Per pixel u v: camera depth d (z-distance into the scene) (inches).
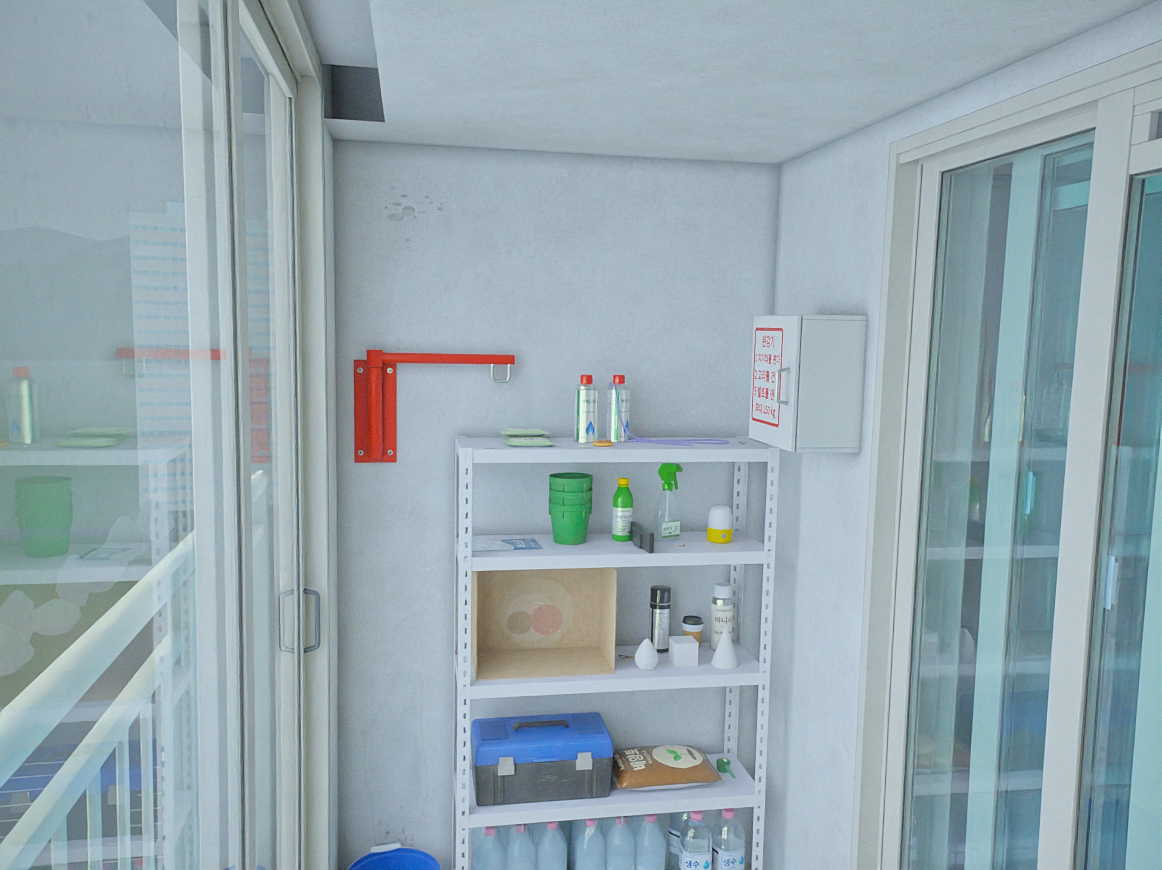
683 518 117.73
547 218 110.37
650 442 108.91
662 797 109.75
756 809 111.11
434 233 108.25
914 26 62.52
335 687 108.52
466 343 110.36
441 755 115.64
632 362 114.22
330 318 100.97
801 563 108.31
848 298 96.76
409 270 108.23
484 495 112.84
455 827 116.17
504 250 109.90
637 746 120.17
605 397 114.12
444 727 115.30
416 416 110.30
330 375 100.80
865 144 93.35
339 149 105.37
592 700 118.35
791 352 92.47
